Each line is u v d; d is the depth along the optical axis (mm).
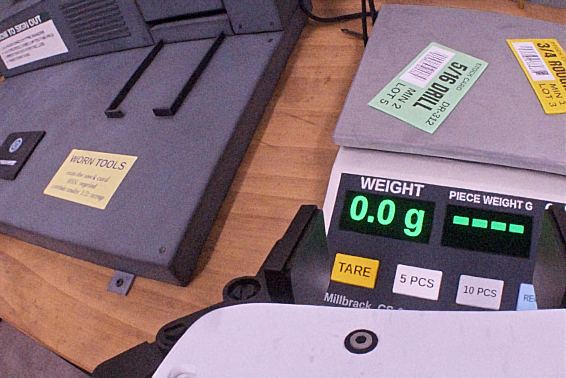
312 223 137
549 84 310
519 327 62
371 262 310
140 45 678
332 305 313
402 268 300
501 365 56
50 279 459
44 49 752
